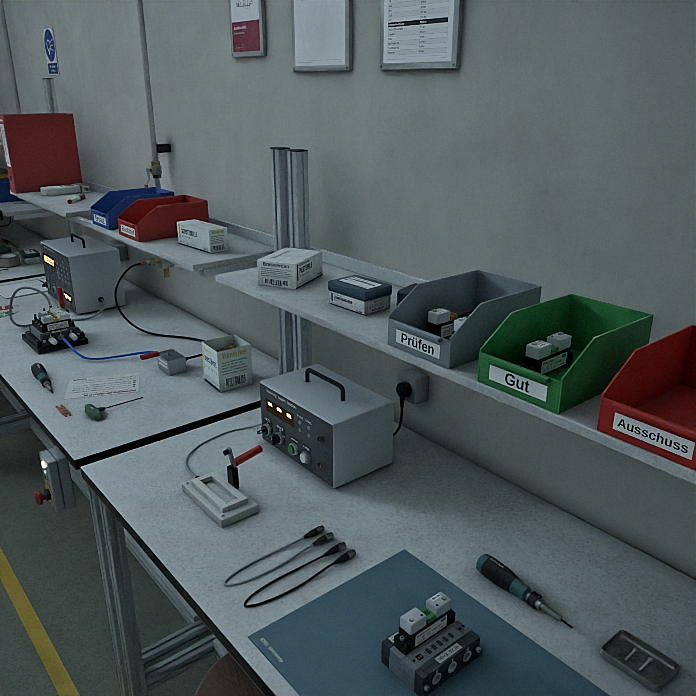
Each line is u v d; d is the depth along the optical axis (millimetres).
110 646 2279
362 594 1223
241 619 1169
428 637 1065
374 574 1273
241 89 2066
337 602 1204
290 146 1939
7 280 3203
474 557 1321
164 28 2349
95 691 2110
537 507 1477
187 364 2229
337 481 1533
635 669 1066
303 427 1572
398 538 1376
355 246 1816
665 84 1104
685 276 1151
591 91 1204
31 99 3666
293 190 1767
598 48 1176
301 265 1556
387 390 1852
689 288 1150
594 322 1150
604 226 1244
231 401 1969
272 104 1960
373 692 1026
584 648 1108
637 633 1139
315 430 1534
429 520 1433
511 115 1344
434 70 1468
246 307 2355
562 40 1224
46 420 1859
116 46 2683
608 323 1130
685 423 934
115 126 2873
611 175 1211
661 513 1290
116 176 2991
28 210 3214
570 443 1417
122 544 1725
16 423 3344
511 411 1523
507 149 1370
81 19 2890
